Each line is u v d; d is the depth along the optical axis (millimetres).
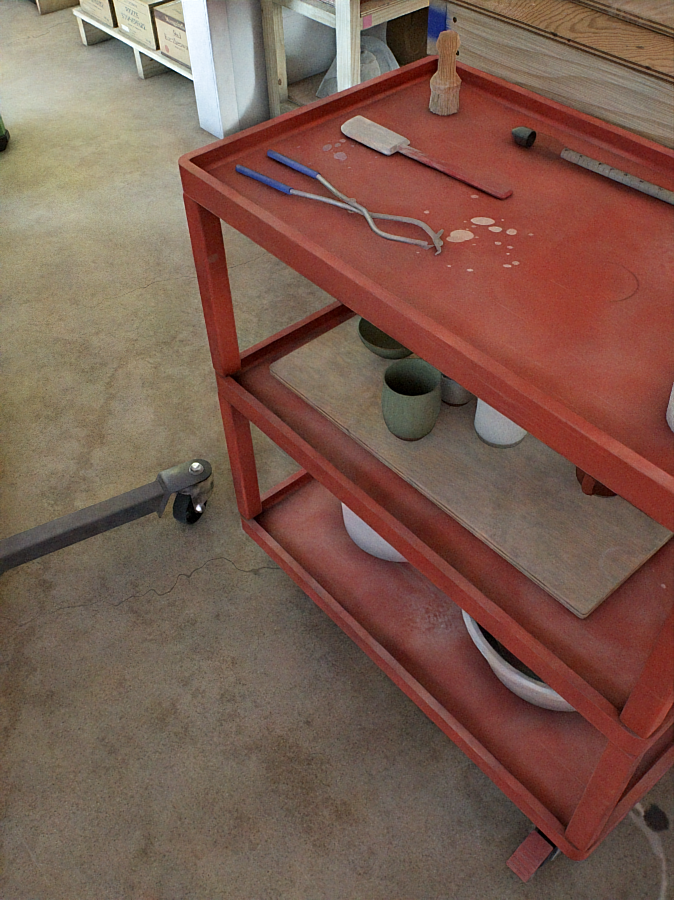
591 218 971
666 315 847
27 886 1283
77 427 1955
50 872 1296
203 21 2617
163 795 1372
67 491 1823
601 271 901
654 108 1103
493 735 1268
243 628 1580
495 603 1024
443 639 1381
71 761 1415
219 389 1308
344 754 1410
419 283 895
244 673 1517
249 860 1300
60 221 2561
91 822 1346
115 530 1746
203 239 1104
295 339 1370
